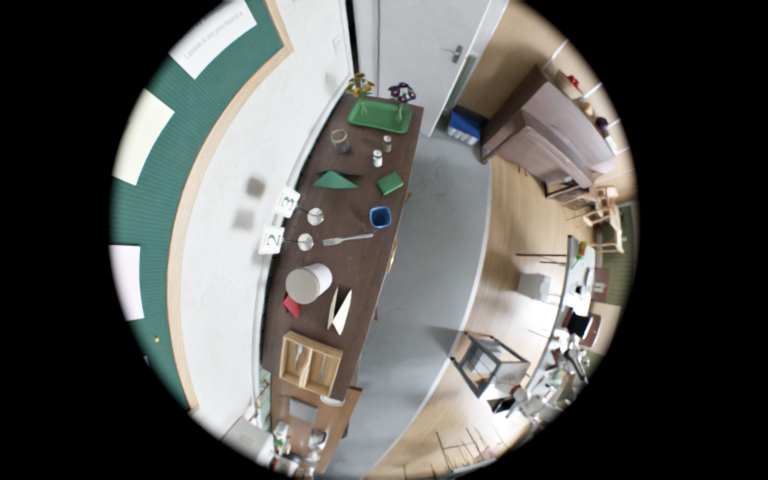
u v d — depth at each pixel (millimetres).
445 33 531
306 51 322
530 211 1474
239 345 368
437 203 1494
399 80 1150
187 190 172
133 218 73
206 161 198
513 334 1234
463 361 1040
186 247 197
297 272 408
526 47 463
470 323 1294
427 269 1397
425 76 954
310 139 576
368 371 1227
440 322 1310
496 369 674
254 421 327
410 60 886
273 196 494
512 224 1452
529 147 1163
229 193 302
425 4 395
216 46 94
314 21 255
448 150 1591
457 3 303
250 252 430
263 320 528
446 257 1411
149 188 96
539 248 1397
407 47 783
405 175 608
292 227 580
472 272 1382
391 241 569
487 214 1470
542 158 1173
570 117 560
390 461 825
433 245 1431
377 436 1000
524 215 1467
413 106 671
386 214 529
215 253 285
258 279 489
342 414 523
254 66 200
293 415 493
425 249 1426
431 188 1518
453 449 831
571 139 714
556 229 1429
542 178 1449
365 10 574
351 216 584
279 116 380
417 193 1510
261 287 485
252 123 296
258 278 489
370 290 542
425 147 1595
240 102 217
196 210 215
